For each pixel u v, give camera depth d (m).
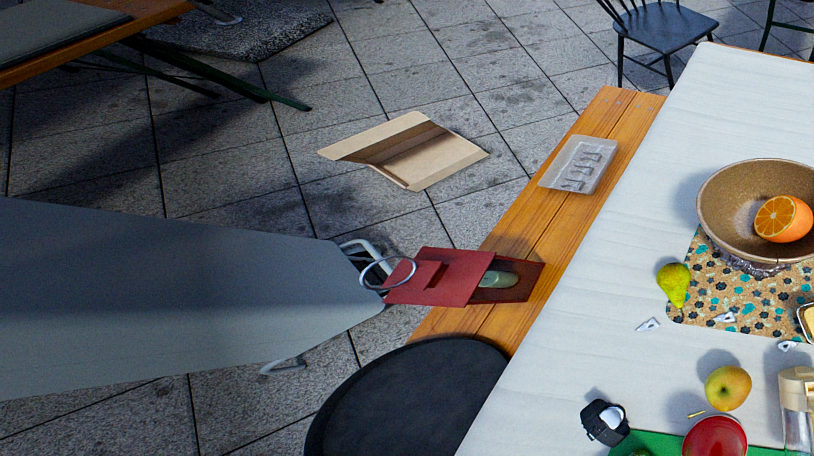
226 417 0.874
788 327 0.489
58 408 0.842
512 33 1.808
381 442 0.566
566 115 1.557
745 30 2.112
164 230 0.704
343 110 1.409
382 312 1.045
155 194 1.137
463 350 0.650
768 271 0.464
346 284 0.928
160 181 1.166
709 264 0.523
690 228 0.555
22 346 0.482
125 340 0.568
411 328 1.034
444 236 1.193
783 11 2.289
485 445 0.372
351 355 0.978
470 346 0.655
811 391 0.381
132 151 1.201
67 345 0.518
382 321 1.033
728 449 0.348
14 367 0.497
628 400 0.419
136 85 1.341
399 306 1.060
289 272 0.832
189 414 0.870
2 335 0.458
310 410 0.904
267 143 1.288
